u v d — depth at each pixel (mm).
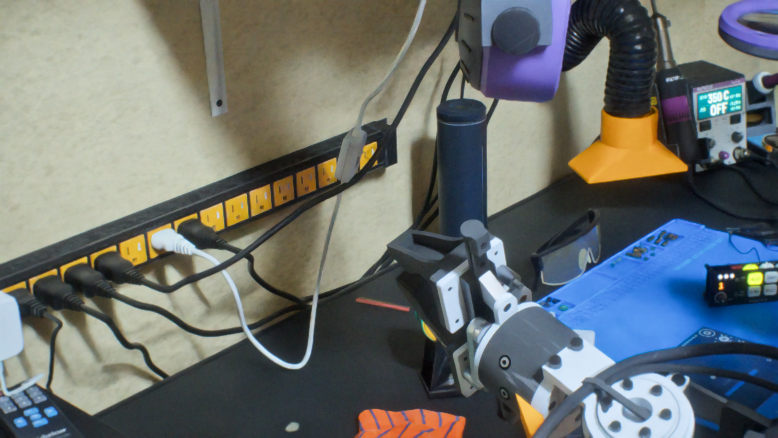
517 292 709
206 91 1268
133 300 1101
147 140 1227
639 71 1468
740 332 1314
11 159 1119
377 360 1296
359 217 1490
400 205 1542
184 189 1277
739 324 1330
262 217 1321
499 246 703
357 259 1506
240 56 1291
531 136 1718
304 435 1171
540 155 1745
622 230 1577
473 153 1408
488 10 772
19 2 1087
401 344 1326
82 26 1141
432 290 699
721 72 1746
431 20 1502
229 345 1379
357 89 1434
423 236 748
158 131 1235
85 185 1185
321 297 1464
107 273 1158
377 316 1387
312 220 1431
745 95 1744
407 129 1518
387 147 1438
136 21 1184
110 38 1166
